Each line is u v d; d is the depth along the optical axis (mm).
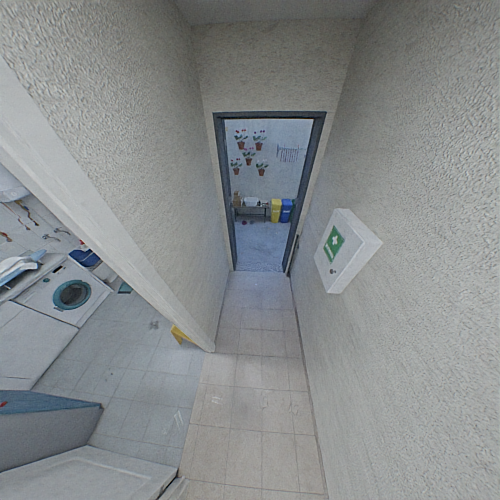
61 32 276
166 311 779
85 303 1849
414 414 452
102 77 367
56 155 284
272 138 2774
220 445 1114
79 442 1046
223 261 2020
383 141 622
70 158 309
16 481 649
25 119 237
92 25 329
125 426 1179
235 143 2871
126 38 421
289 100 1011
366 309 705
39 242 1674
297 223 1775
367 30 703
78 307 1746
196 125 971
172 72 667
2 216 1383
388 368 562
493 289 307
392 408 530
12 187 1253
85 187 344
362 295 738
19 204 1436
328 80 924
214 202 1491
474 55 333
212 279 1528
